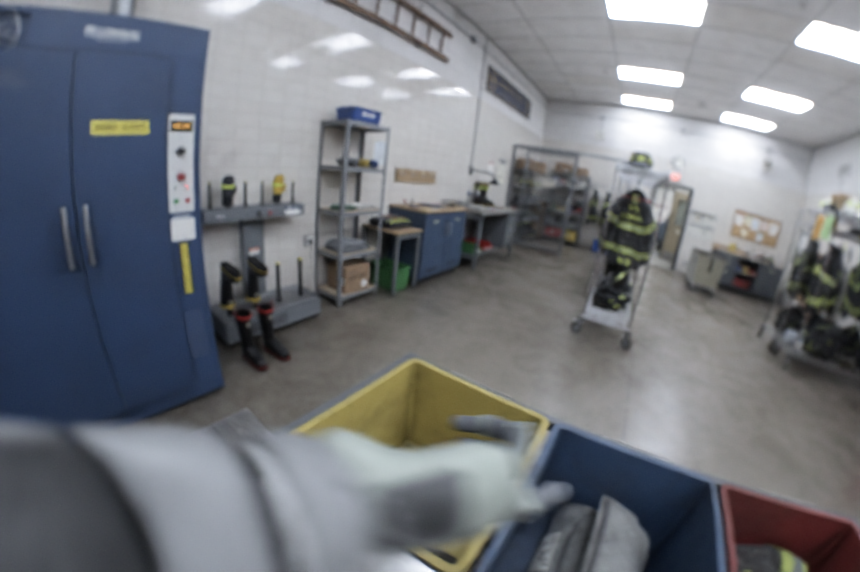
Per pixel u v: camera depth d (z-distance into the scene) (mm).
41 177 720
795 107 3278
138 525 51
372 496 101
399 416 1046
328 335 2598
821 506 905
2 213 613
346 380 2076
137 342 1218
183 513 56
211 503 60
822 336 2276
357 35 2758
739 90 3736
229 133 2116
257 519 65
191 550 52
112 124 909
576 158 5984
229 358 2054
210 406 1582
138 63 905
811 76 2302
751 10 1894
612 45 3961
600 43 4015
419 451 131
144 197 1123
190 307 1471
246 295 2416
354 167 2819
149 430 65
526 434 187
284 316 2530
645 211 3321
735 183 5732
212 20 1662
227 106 2026
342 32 2608
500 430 214
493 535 950
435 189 4702
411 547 104
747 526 491
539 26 3965
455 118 4617
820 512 375
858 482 934
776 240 5328
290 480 79
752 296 5672
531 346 2815
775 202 5205
